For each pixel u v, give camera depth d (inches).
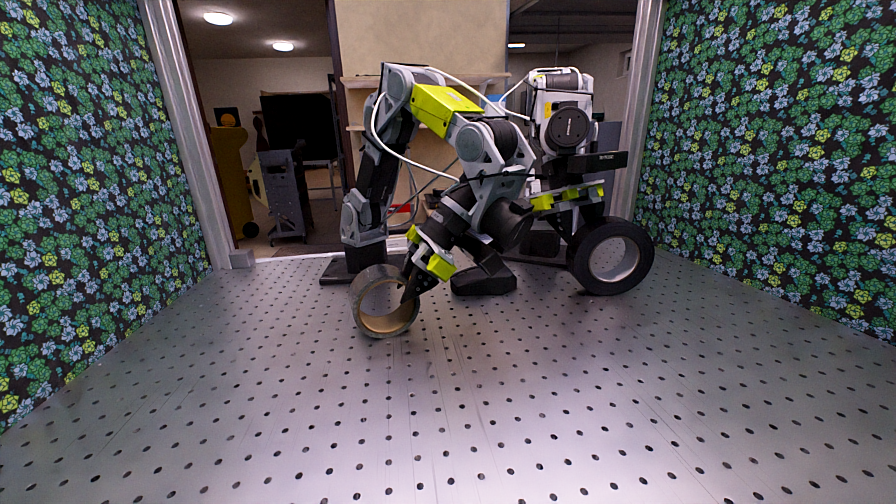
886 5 15.19
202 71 271.34
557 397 13.83
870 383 13.74
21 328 14.11
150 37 23.22
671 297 21.38
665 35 27.43
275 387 15.08
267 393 14.74
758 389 13.73
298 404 14.05
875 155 16.00
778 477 10.29
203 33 205.26
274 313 21.58
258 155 132.35
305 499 10.31
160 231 23.09
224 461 11.65
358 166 97.47
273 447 12.12
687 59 25.63
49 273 15.46
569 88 20.33
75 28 17.77
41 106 15.69
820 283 18.58
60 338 15.71
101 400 14.70
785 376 14.35
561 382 14.64
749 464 10.74
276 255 134.01
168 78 24.37
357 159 96.79
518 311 20.55
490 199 16.15
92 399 14.78
